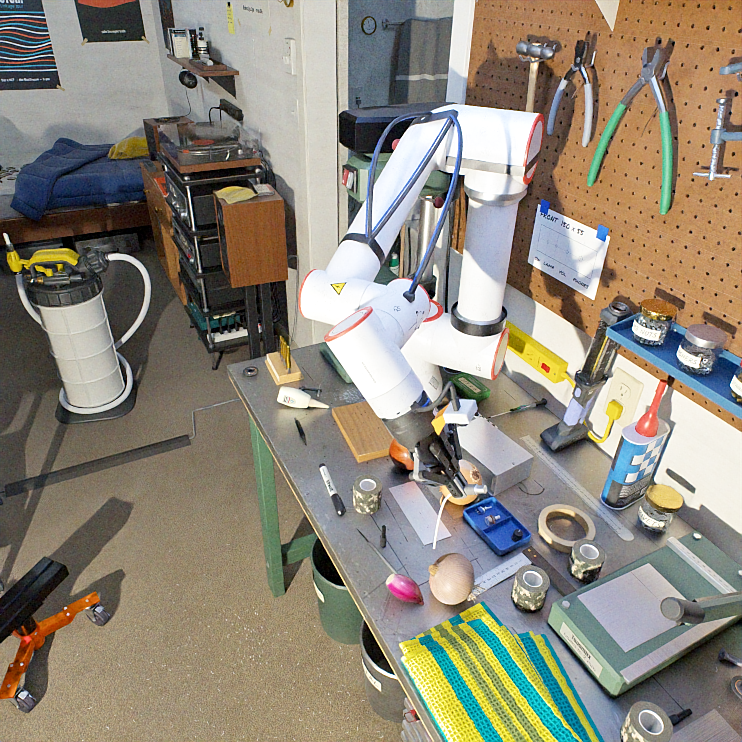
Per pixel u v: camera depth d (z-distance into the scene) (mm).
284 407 1384
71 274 2387
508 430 1335
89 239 4039
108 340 2614
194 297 2969
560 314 1274
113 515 2223
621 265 1100
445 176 1337
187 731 1606
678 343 1028
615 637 868
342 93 2282
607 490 1140
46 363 3043
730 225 902
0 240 3675
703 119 900
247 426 2669
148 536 2146
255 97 2747
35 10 3958
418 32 3213
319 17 2113
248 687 1707
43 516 2210
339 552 1046
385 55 3296
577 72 1084
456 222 1532
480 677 847
